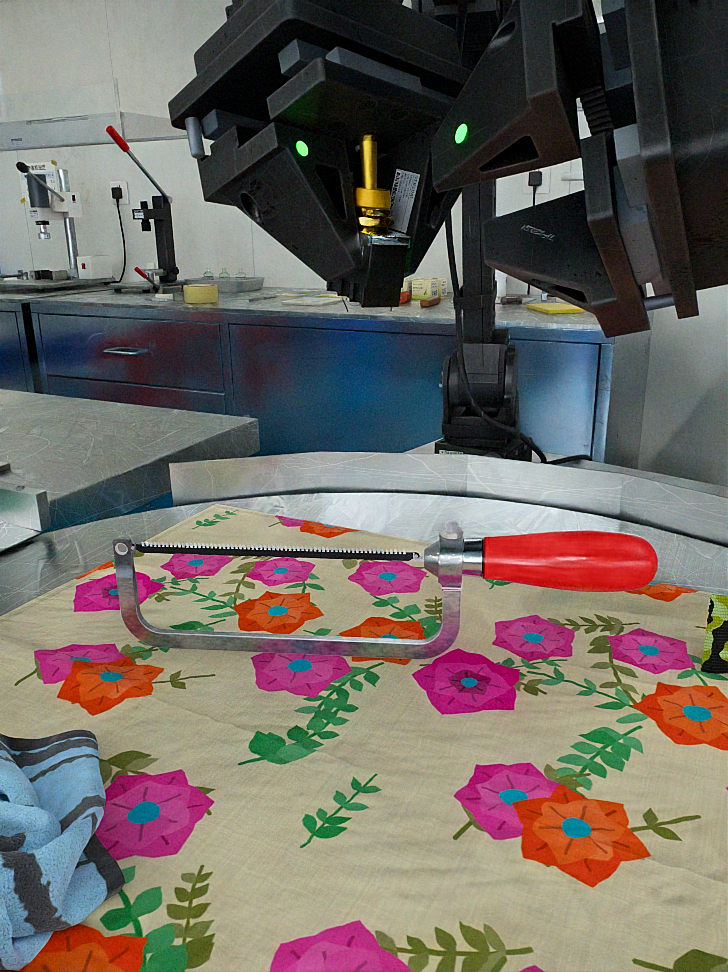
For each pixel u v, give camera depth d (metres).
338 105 0.254
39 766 0.372
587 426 1.853
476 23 0.624
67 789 0.349
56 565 0.615
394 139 0.285
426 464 0.760
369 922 0.299
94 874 0.315
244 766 0.385
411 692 0.443
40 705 0.436
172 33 5.776
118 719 0.422
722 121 0.197
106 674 0.456
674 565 0.600
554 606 0.538
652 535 0.656
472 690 0.444
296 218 0.274
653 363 2.400
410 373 2.017
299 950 0.288
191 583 0.579
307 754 0.391
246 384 2.257
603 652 0.480
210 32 5.640
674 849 0.331
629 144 0.204
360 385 2.092
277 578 0.585
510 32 0.225
